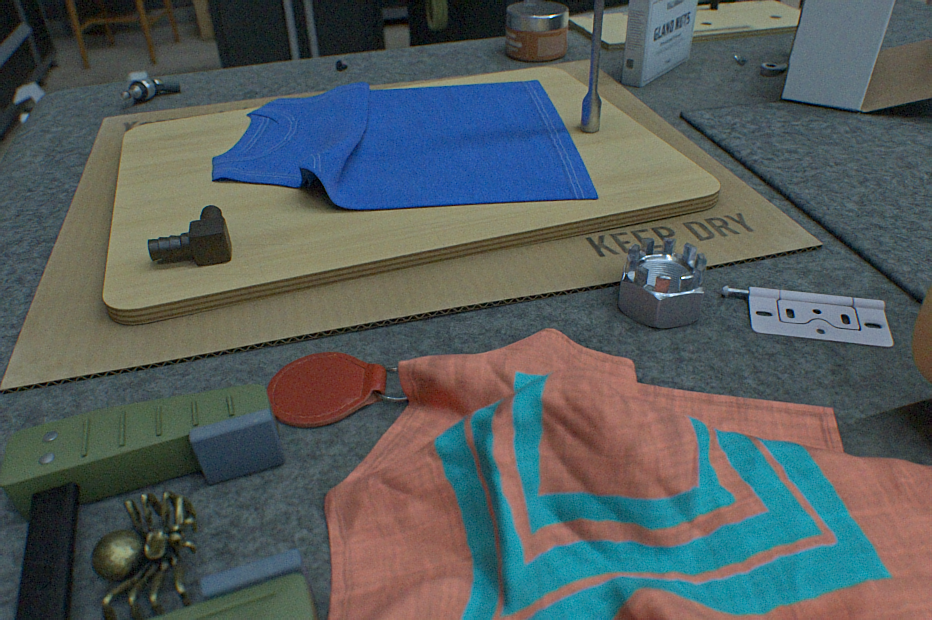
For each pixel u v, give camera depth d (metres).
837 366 0.377
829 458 0.307
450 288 0.435
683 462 0.287
